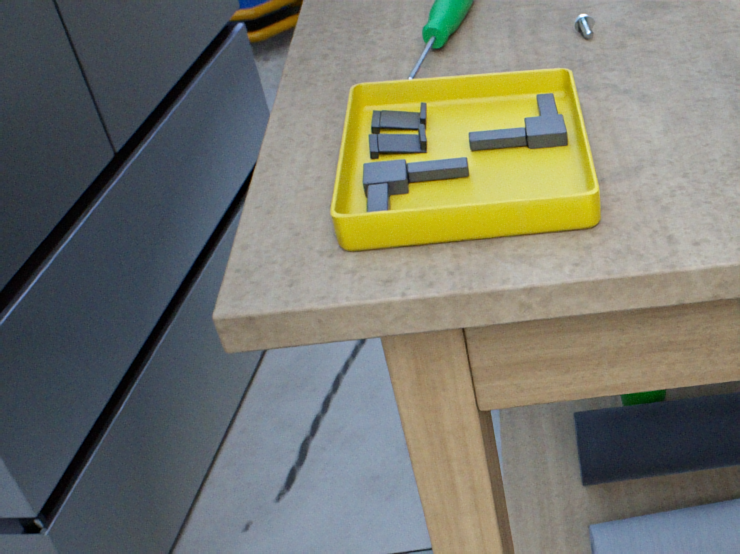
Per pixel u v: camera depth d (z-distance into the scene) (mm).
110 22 1271
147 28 1362
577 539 1129
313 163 484
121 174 1292
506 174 468
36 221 1115
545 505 1168
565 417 1281
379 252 426
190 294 1471
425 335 475
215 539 1438
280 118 520
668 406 1174
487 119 511
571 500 1174
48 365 1132
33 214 1110
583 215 433
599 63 572
